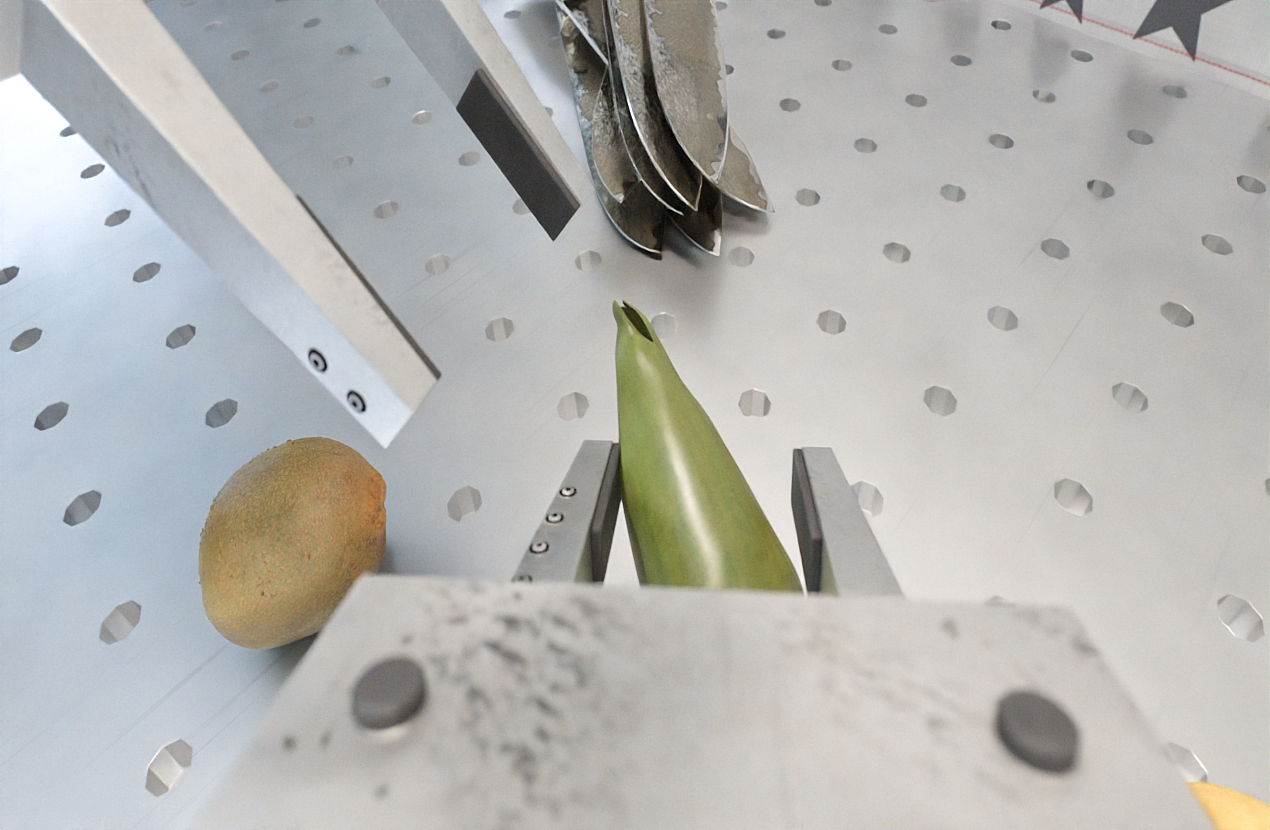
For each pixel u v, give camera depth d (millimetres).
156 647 226
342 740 56
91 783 202
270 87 448
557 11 462
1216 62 395
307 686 61
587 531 129
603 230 342
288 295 109
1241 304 294
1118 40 426
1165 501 241
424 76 441
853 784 52
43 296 331
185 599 235
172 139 101
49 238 358
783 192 354
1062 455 254
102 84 100
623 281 319
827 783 52
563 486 144
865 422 266
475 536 245
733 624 67
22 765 206
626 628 67
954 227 332
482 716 58
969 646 64
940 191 353
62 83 102
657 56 350
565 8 428
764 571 141
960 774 53
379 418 116
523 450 266
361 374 112
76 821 196
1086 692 60
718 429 267
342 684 61
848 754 54
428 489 257
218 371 297
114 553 247
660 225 333
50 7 96
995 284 308
